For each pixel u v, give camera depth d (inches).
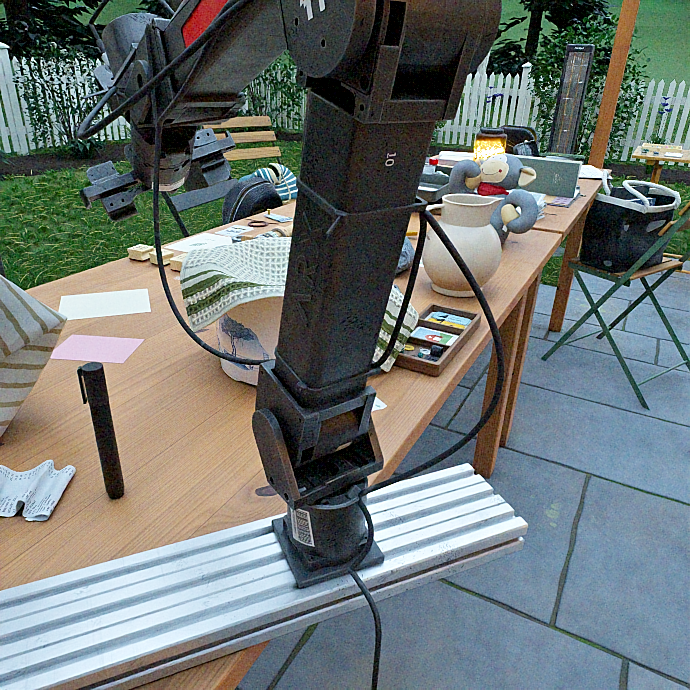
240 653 15.80
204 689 14.85
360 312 13.32
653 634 49.77
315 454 15.56
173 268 43.34
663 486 67.65
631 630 50.06
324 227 11.82
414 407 27.37
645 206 77.82
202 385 28.57
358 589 16.75
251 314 26.45
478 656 47.40
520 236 55.79
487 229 38.76
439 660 46.95
